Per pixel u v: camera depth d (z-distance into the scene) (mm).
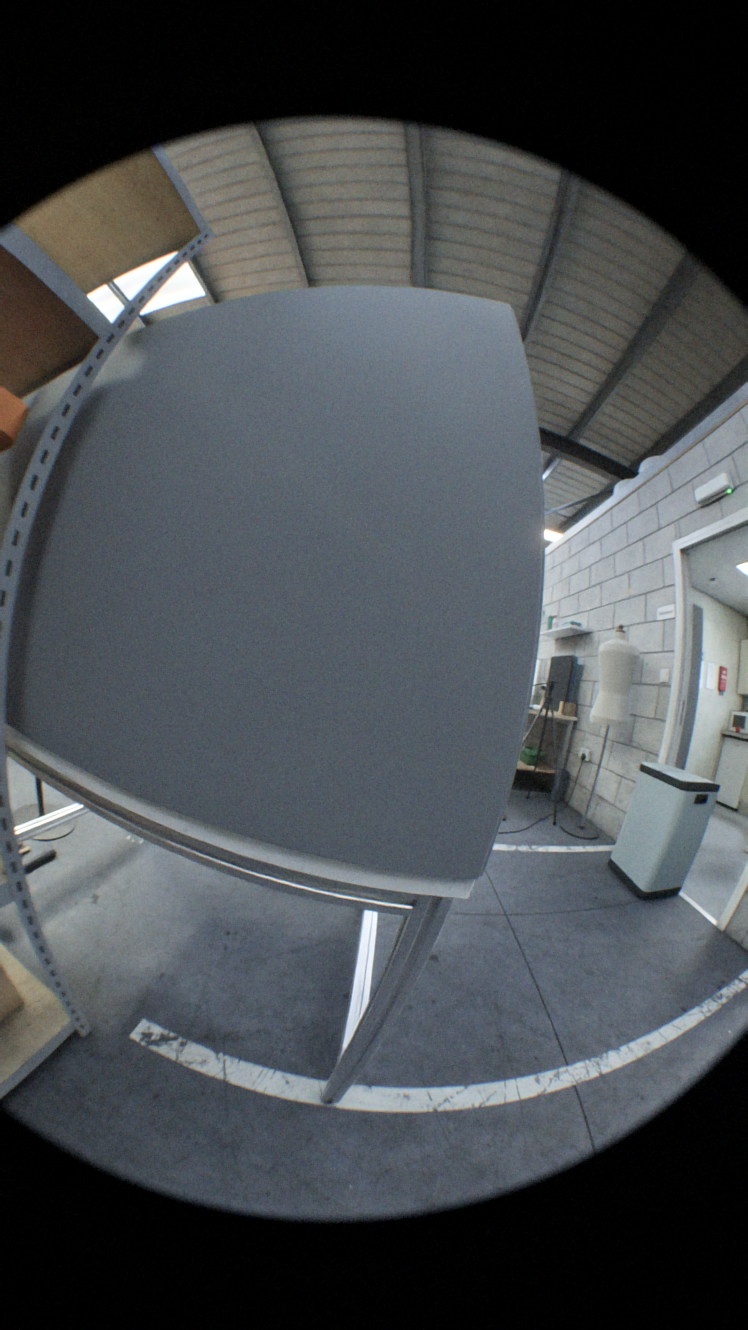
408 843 276
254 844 305
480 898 1220
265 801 296
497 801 264
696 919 640
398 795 278
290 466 293
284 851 300
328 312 288
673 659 1471
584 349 2116
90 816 1288
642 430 2799
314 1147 172
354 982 562
